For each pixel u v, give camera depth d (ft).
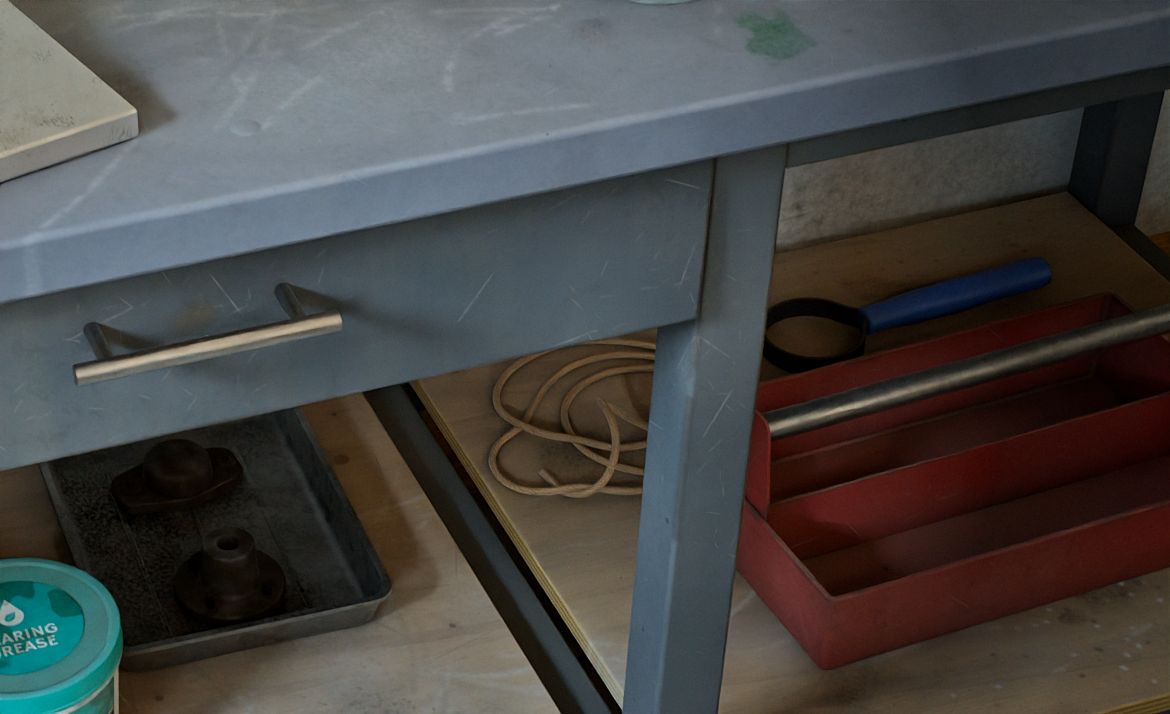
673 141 4.622
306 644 6.559
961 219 8.029
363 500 7.018
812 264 7.858
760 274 5.058
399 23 4.871
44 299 4.524
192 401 4.761
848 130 4.932
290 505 6.996
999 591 6.461
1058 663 6.407
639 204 4.815
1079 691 6.325
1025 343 6.600
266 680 6.457
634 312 4.969
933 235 7.962
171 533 6.918
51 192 4.431
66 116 4.517
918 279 7.774
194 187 4.428
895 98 4.723
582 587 6.699
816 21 4.821
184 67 4.764
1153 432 6.964
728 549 5.493
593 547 6.826
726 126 4.639
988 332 7.119
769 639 6.514
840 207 8.053
